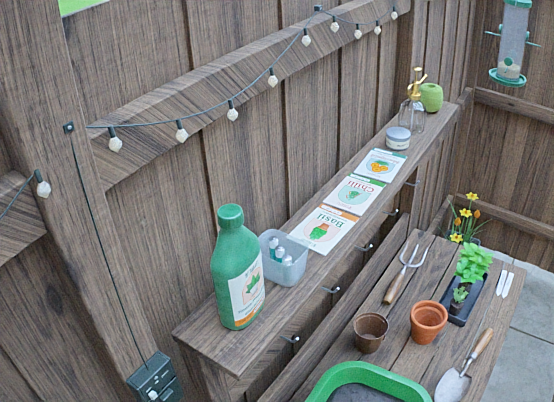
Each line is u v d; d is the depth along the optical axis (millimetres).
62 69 401
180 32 581
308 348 1101
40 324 522
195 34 595
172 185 670
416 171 1394
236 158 766
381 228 1579
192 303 805
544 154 2098
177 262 722
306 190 1015
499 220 2419
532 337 2127
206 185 736
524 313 2260
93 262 513
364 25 924
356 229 844
